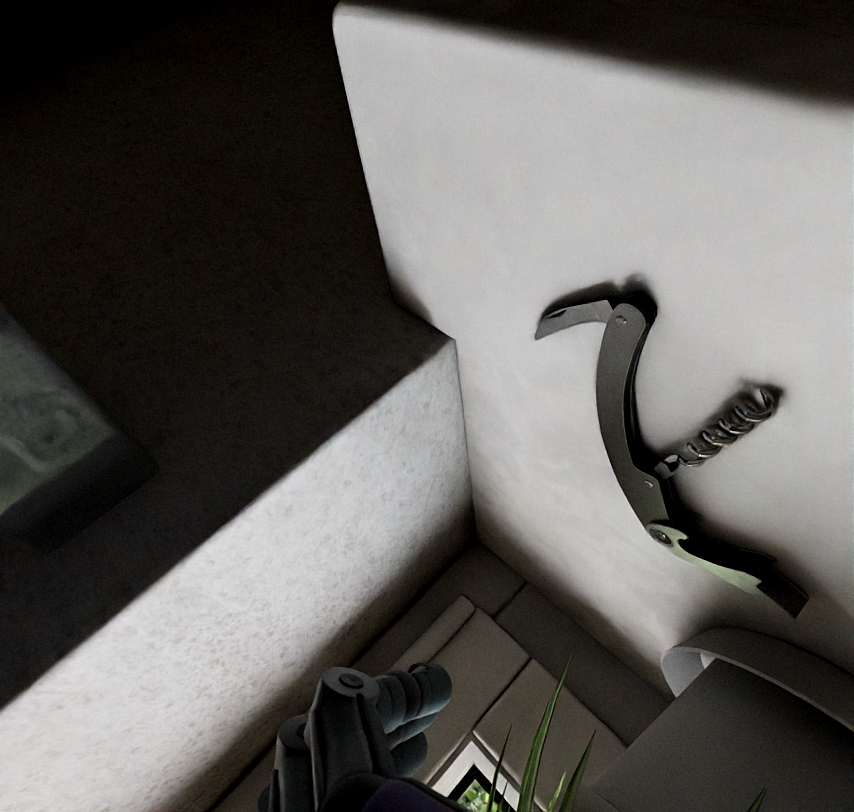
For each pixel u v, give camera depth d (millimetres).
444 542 422
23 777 222
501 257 199
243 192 389
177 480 244
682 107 120
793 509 173
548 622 412
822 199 112
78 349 310
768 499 178
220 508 232
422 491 344
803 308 129
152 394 279
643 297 160
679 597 264
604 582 319
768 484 174
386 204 233
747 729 208
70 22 595
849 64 106
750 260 131
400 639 421
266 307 308
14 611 217
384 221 243
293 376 272
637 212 146
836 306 123
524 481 311
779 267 127
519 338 224
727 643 231
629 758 229
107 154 461
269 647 312
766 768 196
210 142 446
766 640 225
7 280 365
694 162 126
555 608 418
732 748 205
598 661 392
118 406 278
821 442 149
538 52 138
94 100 542
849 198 108
